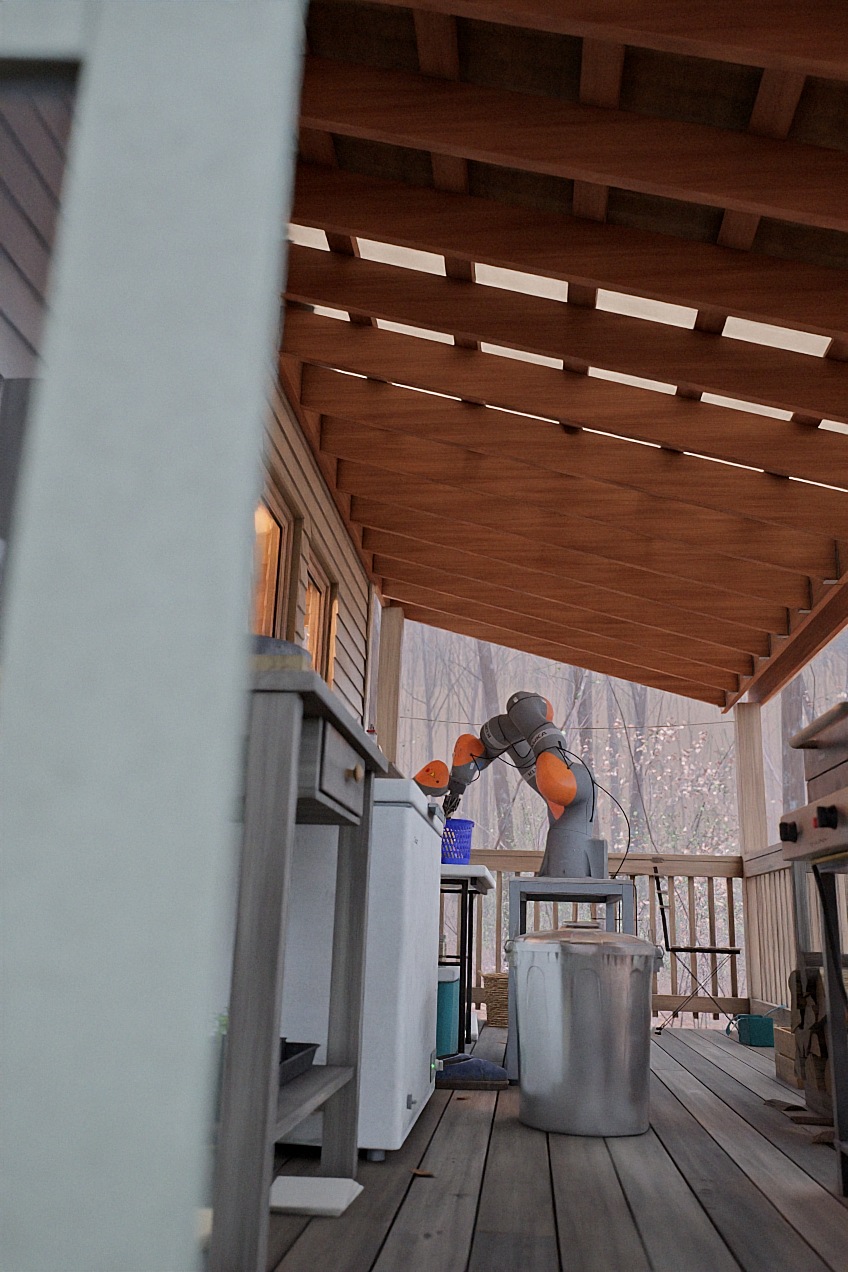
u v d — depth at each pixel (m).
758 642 5.345
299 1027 2.361
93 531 0.381
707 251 2.778
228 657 0.368
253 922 1.491
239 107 0.432
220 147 0.427
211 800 0.354
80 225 0.417
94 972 0.339
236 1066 1.440
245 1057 1.442
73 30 0.443
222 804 0.355
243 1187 1.396
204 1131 0.342
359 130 2.517
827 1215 1.979
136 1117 0.327
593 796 3.830
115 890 0.346
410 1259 1.629
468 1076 3.384
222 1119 1.422
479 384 3.644
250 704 1.586
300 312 3.797
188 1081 0.330
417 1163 2.297
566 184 2.823
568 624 5.891
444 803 4.411
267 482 4.021
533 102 2.475
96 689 0.365
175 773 0.356
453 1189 2.077
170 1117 0.327
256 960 1.476
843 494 3.825
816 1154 2.543
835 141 2.391
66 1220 0.319
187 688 0.365
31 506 0.384
